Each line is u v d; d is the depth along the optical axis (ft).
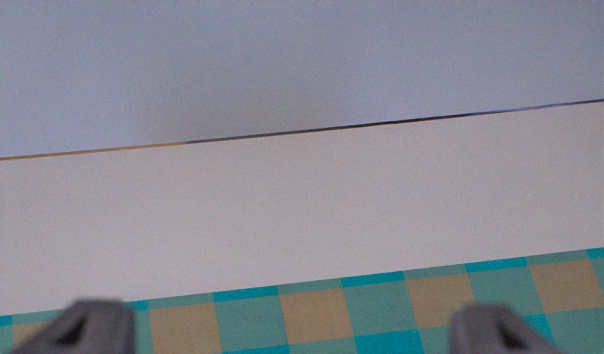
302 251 2.180
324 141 2.342
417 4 2.194
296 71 2.253
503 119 2.392
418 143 2.347
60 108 2.225
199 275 2.140
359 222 2.224
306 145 2.334
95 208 2.222
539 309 2.115
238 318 2.082
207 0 2.115
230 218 2.220
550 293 2.136
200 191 2.256
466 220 2.236
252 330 2.068
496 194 2.276
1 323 2.060
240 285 2.130
